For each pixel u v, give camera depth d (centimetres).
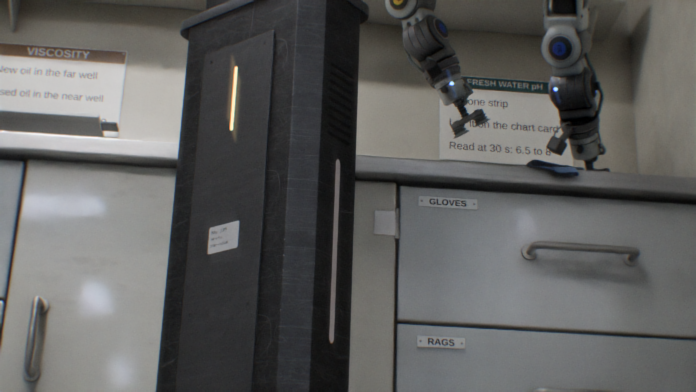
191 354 128.4
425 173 181.4
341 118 134.7
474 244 180.4
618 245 182.5
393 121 251.3
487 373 172.9
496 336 175.1
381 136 249.7
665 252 182.7
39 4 254.1
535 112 254.8
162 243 175.9
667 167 234.1
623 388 173.9
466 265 179.0
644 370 175.2
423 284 177.2
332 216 129.3
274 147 131.1
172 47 253.1
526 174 182.9
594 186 183.2
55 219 175.8
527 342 175.2
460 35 260.7
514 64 259.2
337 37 137.5
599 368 174.7
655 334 177.6
